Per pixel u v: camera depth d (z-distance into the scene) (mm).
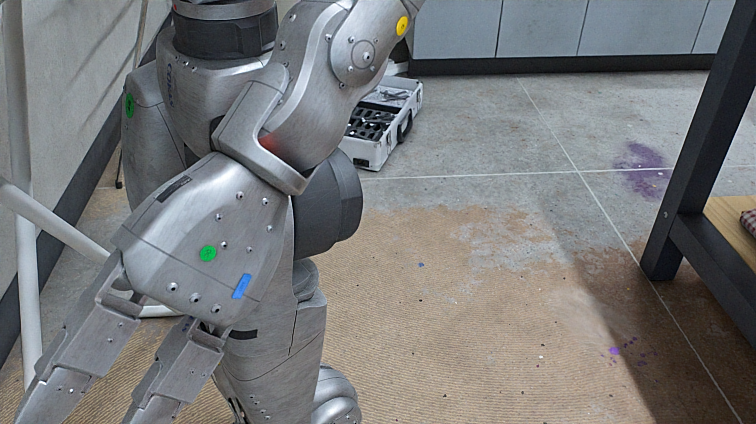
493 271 1427
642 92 2235
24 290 760
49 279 1383
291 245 469
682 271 1436
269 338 514
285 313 506
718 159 1208
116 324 304
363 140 1718
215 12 473
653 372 1193
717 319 1312
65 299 1332
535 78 2322
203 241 312
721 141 1182
